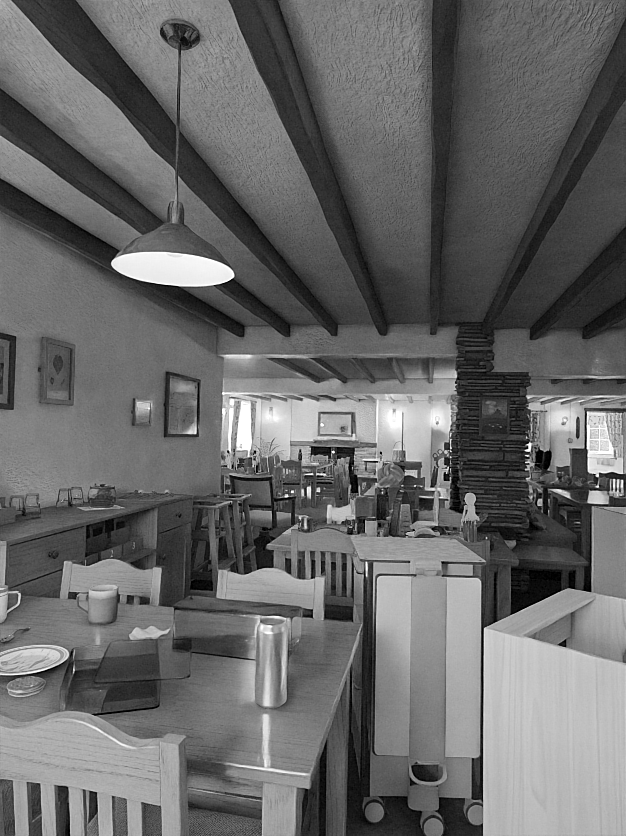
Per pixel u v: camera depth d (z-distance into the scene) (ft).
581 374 17.416
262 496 19.232
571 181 6.829
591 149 6.082
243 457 44.976
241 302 13.465
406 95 5.792
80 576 6.638
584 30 4.854
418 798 6.351
